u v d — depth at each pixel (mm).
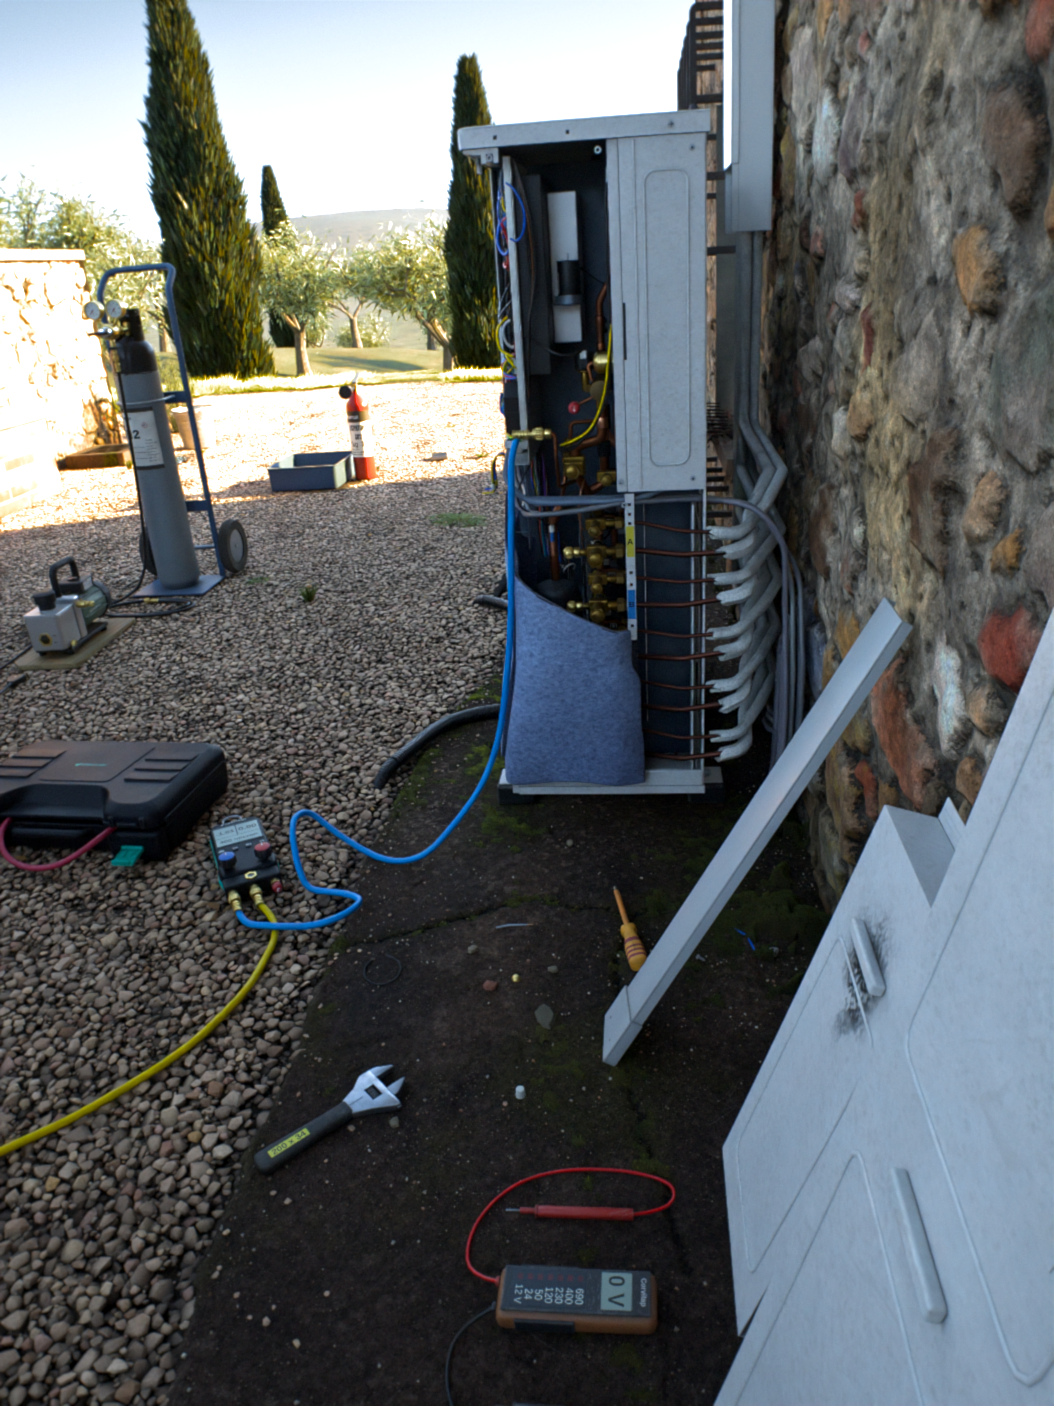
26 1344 937
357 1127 1181
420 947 1496
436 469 5155
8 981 1477
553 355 1517
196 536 4111
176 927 1587
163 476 3181
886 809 863
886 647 982
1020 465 709
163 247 14771
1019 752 518
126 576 3593
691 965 1415
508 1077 1242
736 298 1998
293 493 4832
